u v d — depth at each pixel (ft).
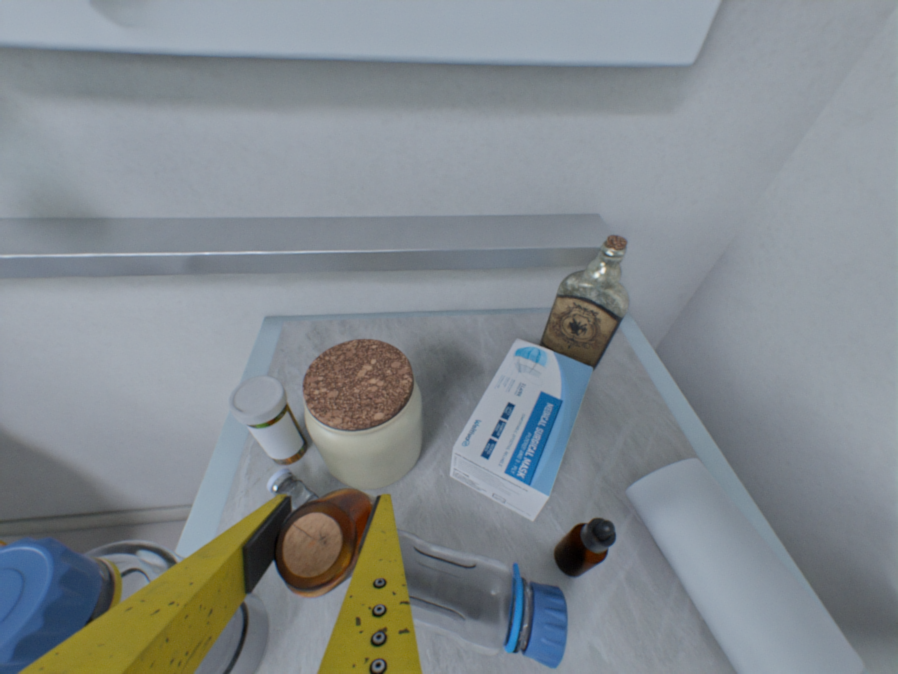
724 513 1.027
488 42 0.988
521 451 1.169
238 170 1.380
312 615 1.049
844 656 0.828
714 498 1.056
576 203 1.599
